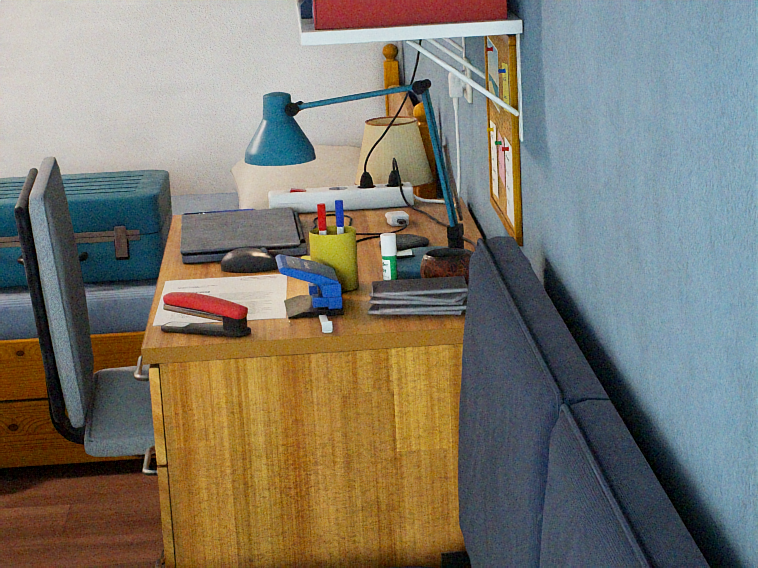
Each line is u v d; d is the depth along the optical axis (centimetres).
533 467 200.8
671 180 177.2
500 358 228.2
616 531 161.6
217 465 289.3
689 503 178.6
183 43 556.7
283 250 338.3
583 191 231.0
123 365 447.1
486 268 257.2
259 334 288.6
